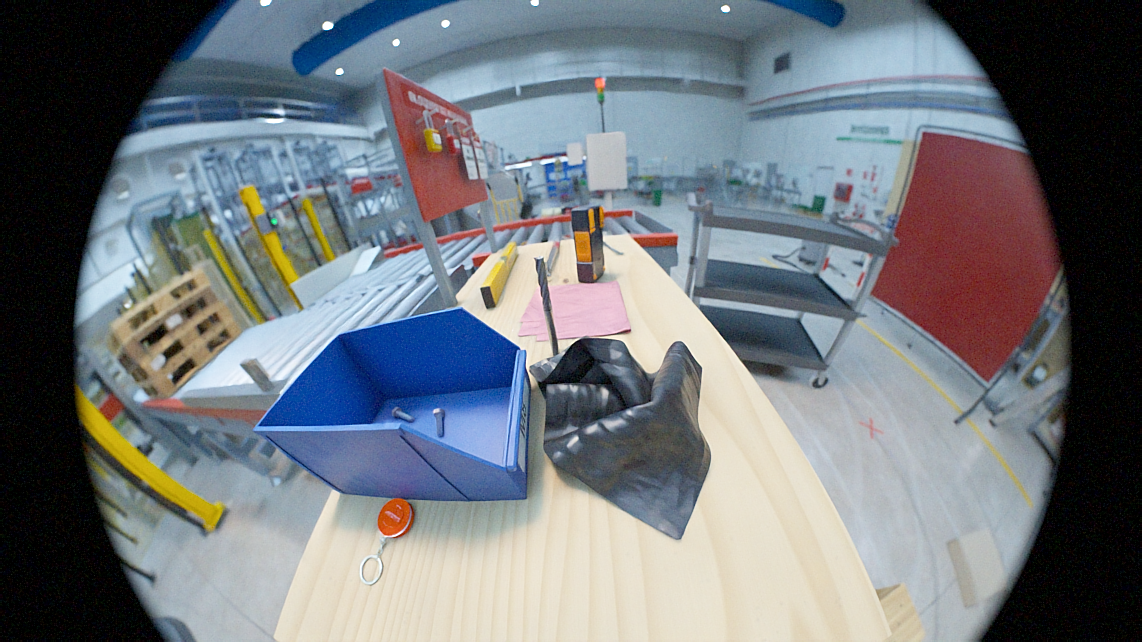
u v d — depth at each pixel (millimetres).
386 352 268
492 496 198
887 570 419
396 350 267
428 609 131
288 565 627
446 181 489
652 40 8007
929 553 364
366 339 253
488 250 1389
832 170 6312
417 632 116
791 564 126
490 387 317
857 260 2780
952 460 558
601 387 264
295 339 861
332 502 197
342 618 111
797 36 4561
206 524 590
